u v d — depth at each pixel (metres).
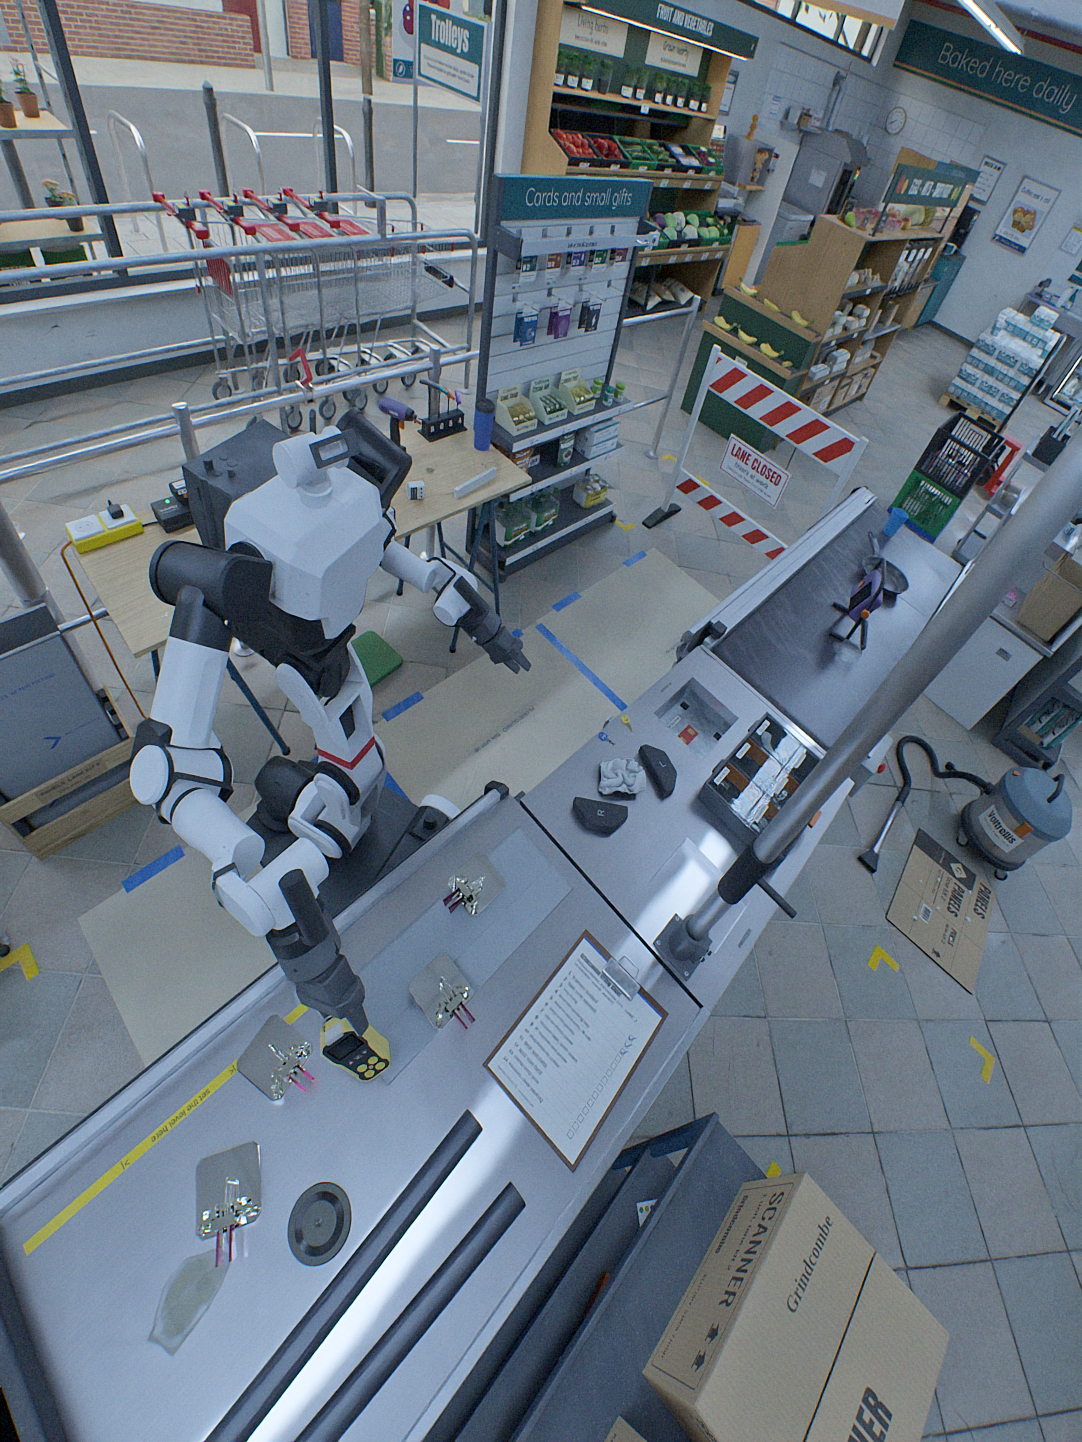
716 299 7.110
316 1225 0.839
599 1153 0.983
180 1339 0.747
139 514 1.797
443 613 1.409
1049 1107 2.041
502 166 4.599
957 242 8.113
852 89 7.535
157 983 1.715
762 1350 0.679
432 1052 1.024
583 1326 0.822
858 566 2.302
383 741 2.390
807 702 1.764
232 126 7.716
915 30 7.538
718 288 7.128
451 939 1.146
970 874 2.601
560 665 2.847
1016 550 0.507
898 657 2.001
